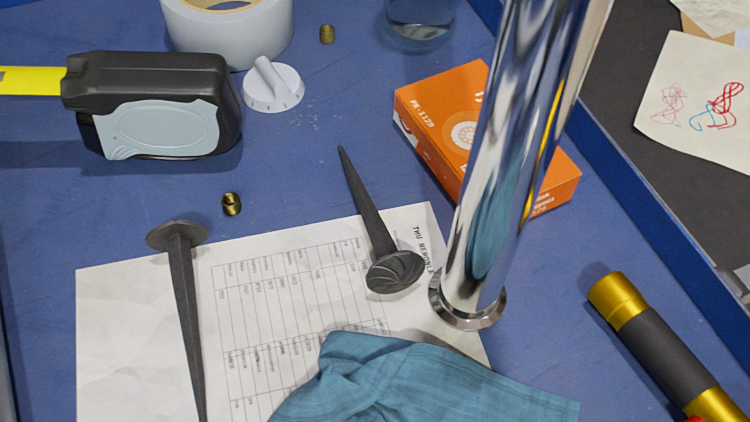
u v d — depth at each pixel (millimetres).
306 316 430
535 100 273
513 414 391
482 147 310
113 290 437
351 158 506
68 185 485
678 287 450
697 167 809
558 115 282
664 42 936
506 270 389
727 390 409
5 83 442
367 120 528
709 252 740
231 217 472
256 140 513
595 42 258
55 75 448
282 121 525
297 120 526
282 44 564
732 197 785
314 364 412
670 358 392
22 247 454
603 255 463
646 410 401
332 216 475
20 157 498
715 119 845
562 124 292
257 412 394
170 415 392
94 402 395
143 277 443
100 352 413
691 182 796
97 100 438
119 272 445
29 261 448
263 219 472
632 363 418
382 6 607
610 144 477
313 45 575
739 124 839
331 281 445
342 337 400
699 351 424
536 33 249
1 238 458
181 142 474
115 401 396
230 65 549
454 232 375
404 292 442
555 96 271
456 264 388
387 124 526
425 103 498
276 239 463
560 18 240
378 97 543
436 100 500
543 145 296
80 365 408
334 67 561
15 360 409
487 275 383
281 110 530
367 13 601
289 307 434
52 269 445
